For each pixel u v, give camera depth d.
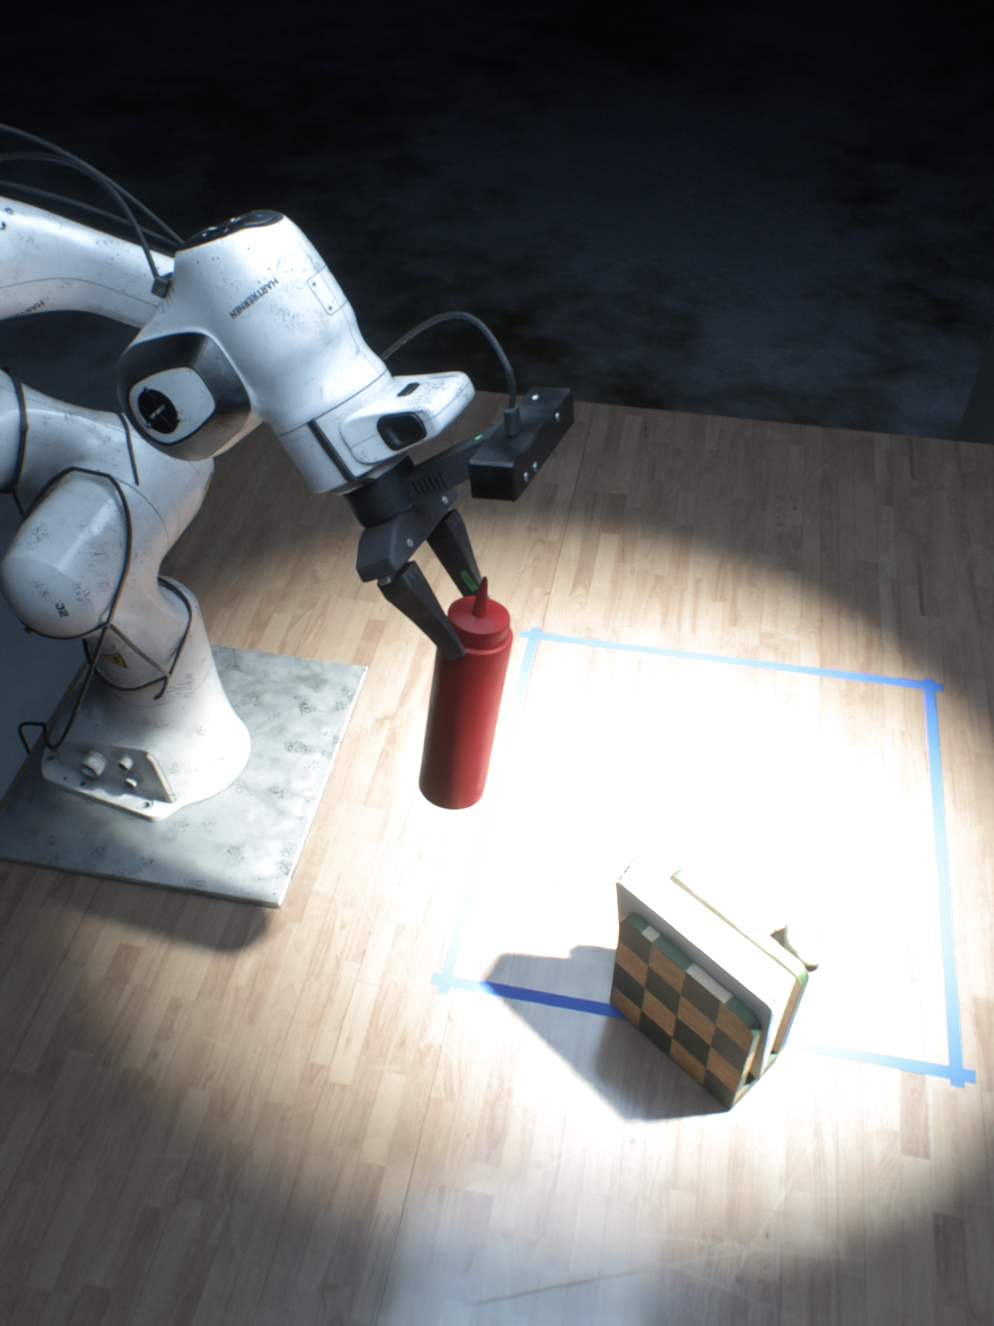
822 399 3.174
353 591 1.510
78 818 1.260
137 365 0.787
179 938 1.171
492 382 3.244
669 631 1.455
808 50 4.868
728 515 1.605
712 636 1.449
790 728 1.348
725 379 3.243
